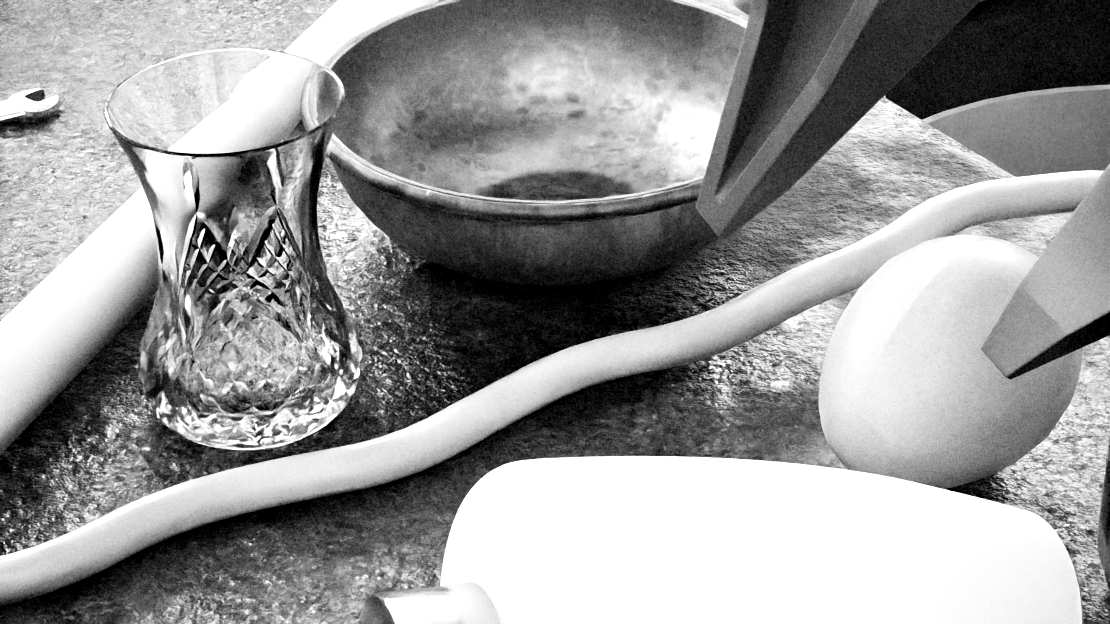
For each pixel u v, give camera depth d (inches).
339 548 22.77
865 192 28.65
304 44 30.04
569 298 26.67
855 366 22.25
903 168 29.16
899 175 29.01
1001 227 27.85
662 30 29.43
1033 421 22.41
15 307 24.96
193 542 22.90
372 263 27.44
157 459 24.12
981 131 52.94
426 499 23.43
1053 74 83.22
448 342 25.93
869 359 22.18
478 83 29.66
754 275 27.02
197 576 22.44
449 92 29.49
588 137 29.50
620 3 29.52
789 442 24.14
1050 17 81.85
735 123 16.38
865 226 27.94
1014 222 27.95
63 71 32.07
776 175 16.03
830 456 23.91
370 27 30.84
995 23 80.72
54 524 23.19
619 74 29.71
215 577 22.42
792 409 24.66
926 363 21.97
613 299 26.63
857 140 29.83
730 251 27.50
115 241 25.77
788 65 16.26
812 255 27.38
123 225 26.08
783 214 28.23
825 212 28.25
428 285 26.98
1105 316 17.95
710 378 25.20
